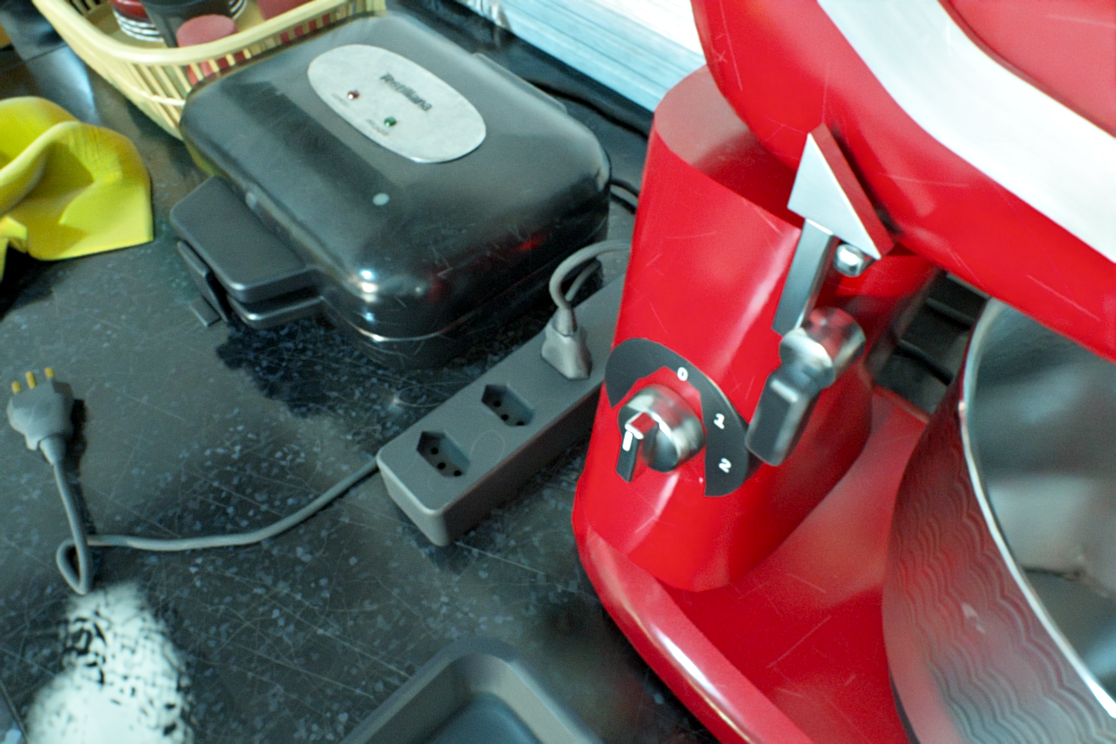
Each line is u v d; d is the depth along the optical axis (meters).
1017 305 0.167
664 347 0.277
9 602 0.389
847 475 0.381
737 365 0.254
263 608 0.385
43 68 0.693
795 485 0.339
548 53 0.696
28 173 0.537
